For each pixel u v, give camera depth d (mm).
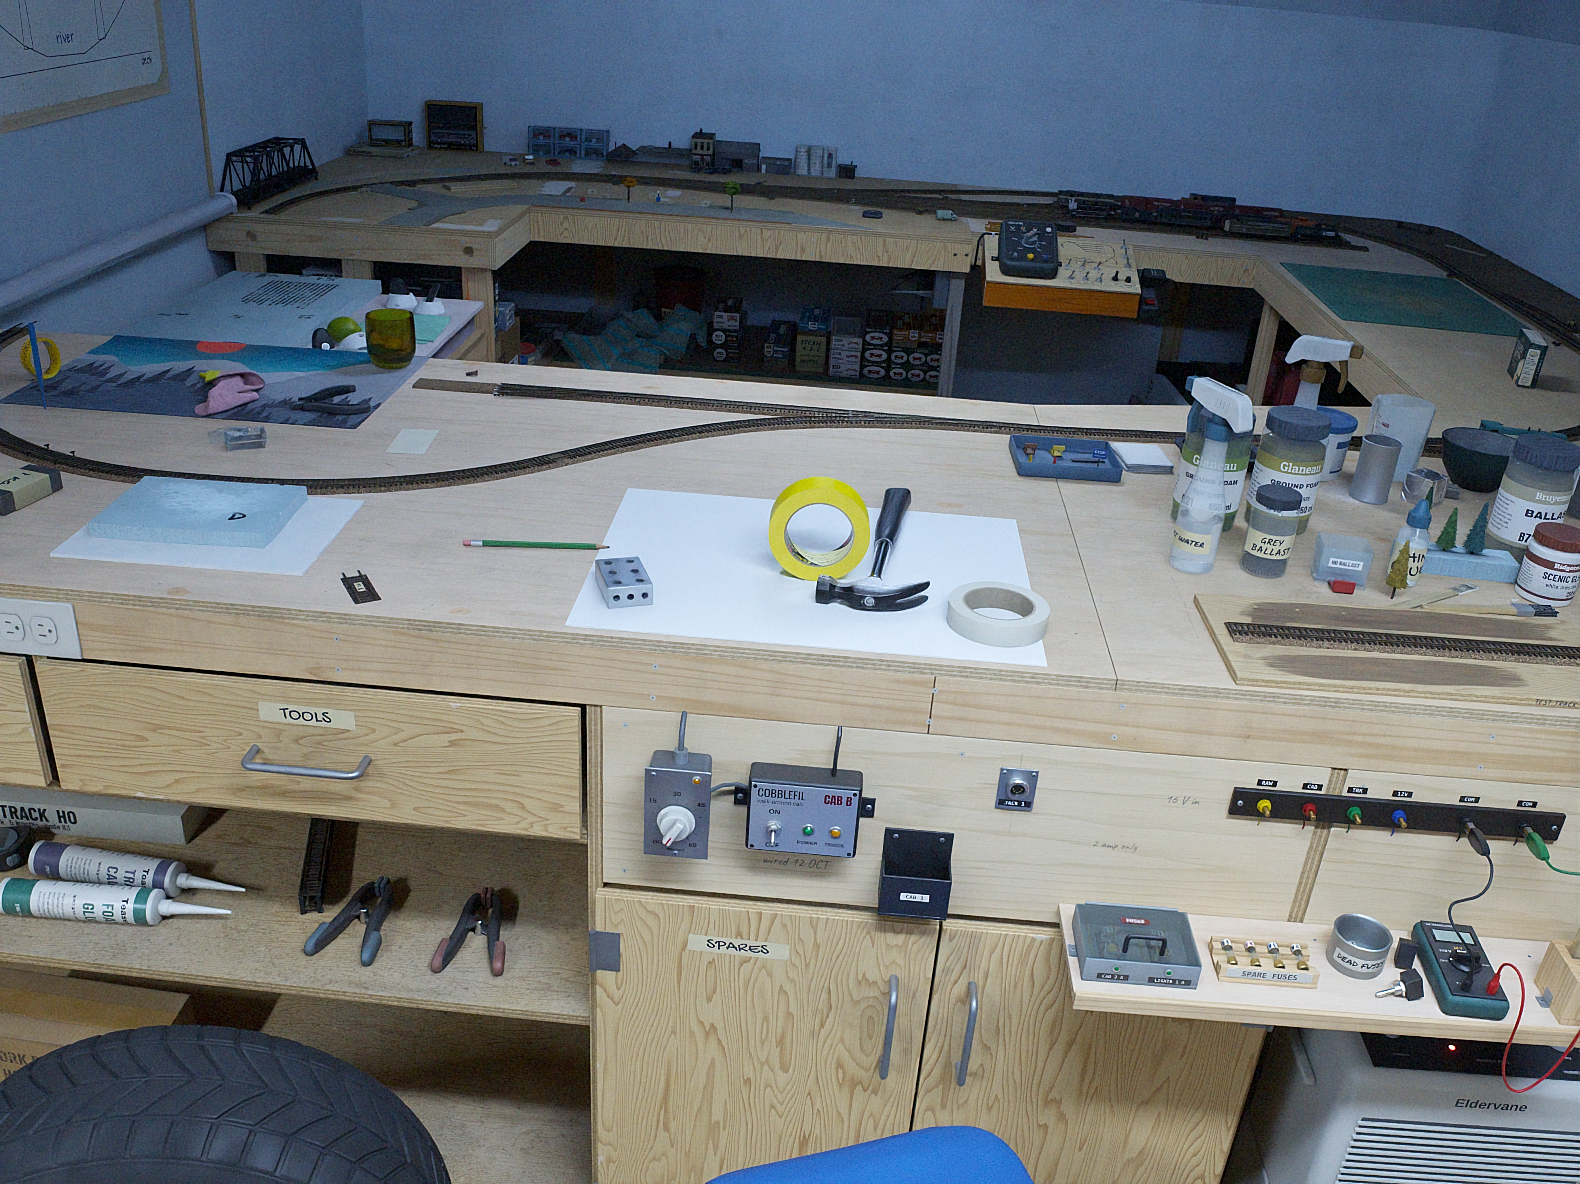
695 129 4178
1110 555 1707
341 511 1676
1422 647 1489
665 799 1473
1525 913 1522
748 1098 1708
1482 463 1958
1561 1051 1626
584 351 3996
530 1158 1948
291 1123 1429
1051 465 1929
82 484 1716
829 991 1619
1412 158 4063
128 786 1555
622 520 1708
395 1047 2122
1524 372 2527
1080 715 1445
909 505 1815
